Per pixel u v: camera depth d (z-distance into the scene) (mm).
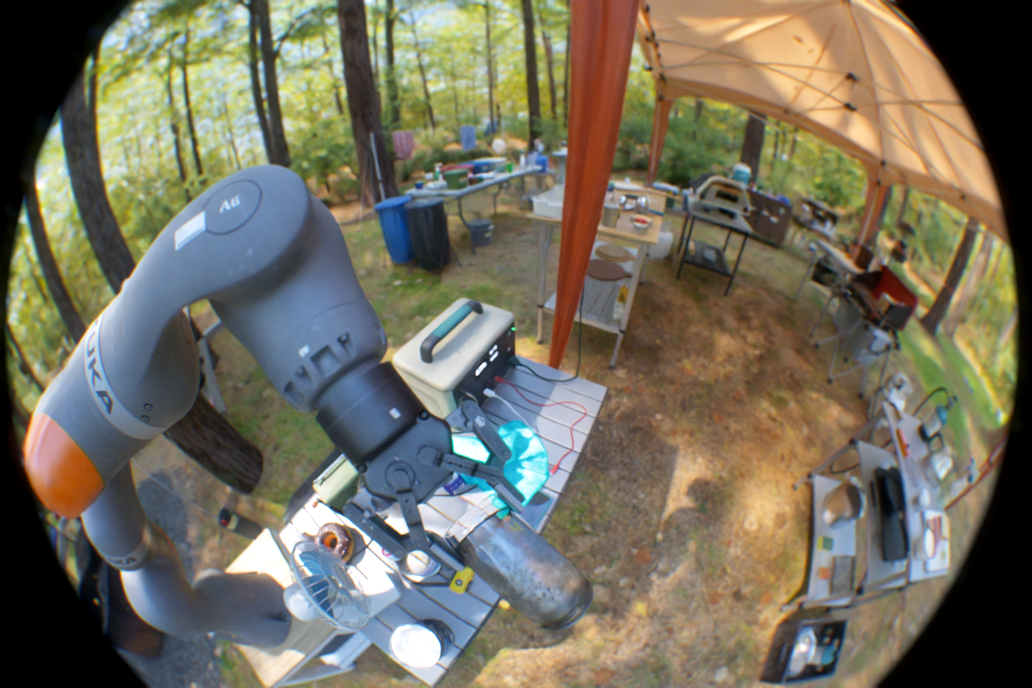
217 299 111
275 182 120
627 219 1250
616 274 1877
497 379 757
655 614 646
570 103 522
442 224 2325
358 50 2763
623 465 1190
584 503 1071
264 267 118
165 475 843
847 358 1416
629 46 355
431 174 2581
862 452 499
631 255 2119
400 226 2458
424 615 361
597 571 834
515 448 654
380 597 365
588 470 1189
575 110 521
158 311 80
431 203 2142
